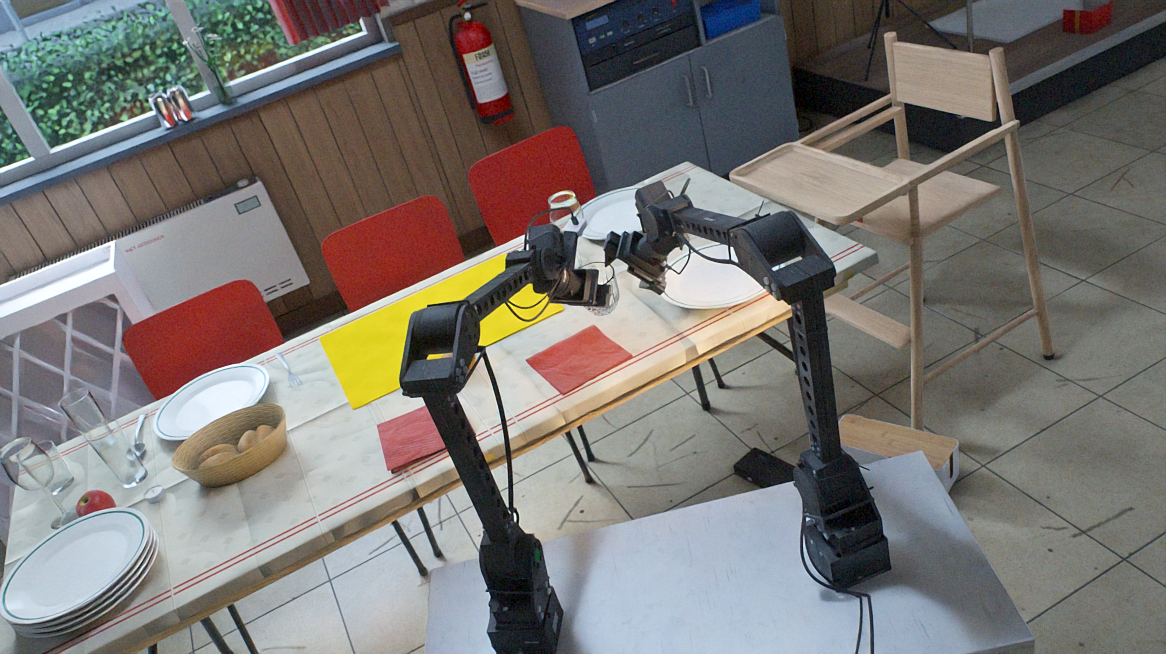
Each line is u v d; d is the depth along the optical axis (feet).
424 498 5.725
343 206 12.607
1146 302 8.907
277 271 12.194
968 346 9.050
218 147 11.633
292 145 12.000
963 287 9.855
